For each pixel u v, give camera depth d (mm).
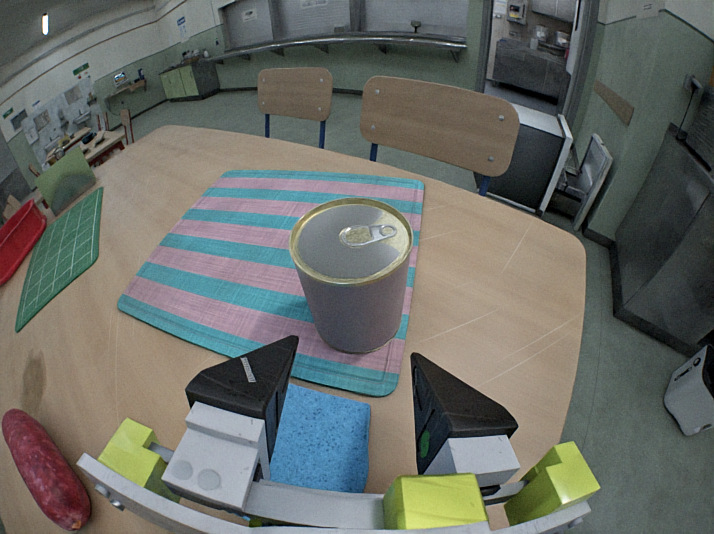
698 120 468
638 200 957
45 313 232
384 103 580
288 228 311
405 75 2774
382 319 178
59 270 288
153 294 252
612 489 488
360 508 54
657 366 757
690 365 565
